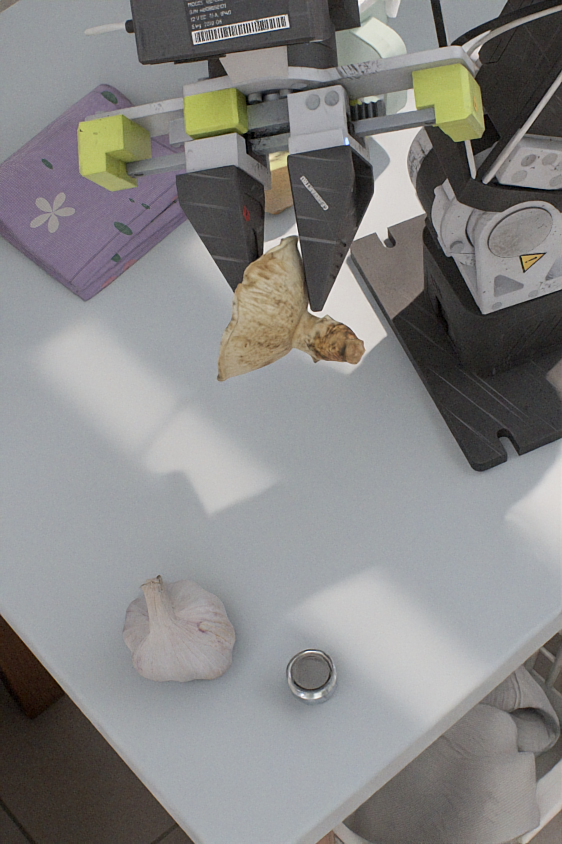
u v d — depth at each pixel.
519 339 0.914
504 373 0.932
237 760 0.826
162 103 0.657
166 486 0.922
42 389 0.969
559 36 0.759
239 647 0.862
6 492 0.930
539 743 1.391
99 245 1.014
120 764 1.679
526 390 0.924
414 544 0.886
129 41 1.131
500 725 1.342
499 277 0.888
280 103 0.639
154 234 1.022
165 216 1.025
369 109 0.652
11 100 1.109
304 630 0.864
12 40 1.144
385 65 0.626
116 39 1.133
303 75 0.629
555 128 0.789
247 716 0.839
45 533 0.912
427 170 0.839
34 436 0.950
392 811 1.431
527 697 1.381
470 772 1.320
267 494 0.913
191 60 0.583
